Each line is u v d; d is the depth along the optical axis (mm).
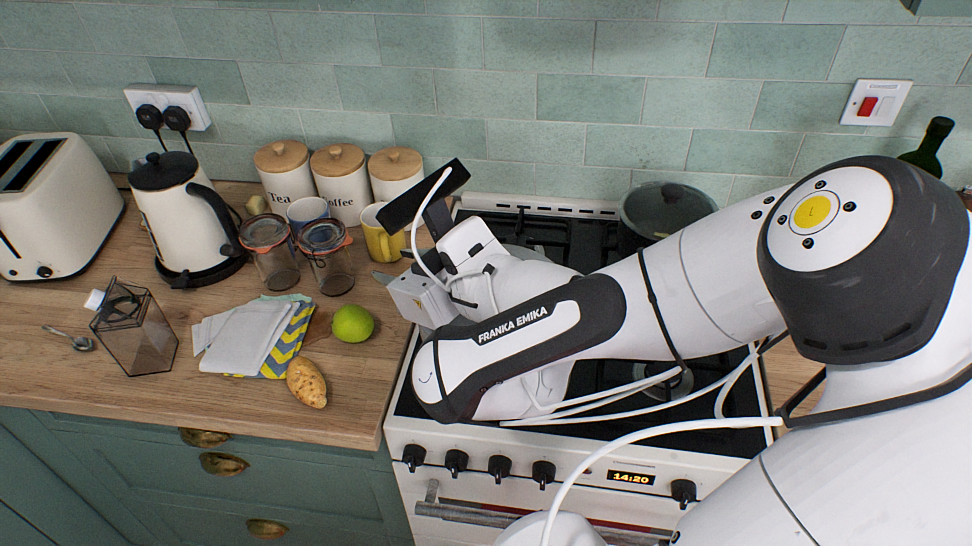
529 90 1166
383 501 1190
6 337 1121
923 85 1049
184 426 1012
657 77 1111
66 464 1305
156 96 1271
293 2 781
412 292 757
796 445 345
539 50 1109
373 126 1278
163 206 1088
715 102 1124
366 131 1290
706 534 357
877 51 1021
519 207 1331
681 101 1133
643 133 1191
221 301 1166
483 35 1106
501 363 555
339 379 1024
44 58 1295
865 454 313
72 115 1389
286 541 1448
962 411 301
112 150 1443
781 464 344
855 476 311
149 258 1263
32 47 1281
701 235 485
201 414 985
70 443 1227
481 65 1146
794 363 1013
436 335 615
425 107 1227
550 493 1016
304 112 1282
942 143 1113
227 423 982
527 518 468
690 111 1144
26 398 1029
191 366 1056
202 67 1247
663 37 1058
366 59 1176
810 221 337
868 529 302
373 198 1333
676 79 1106
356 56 1175
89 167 1258
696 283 477
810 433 344
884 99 1063
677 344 503
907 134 1111
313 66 1204
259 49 1198
